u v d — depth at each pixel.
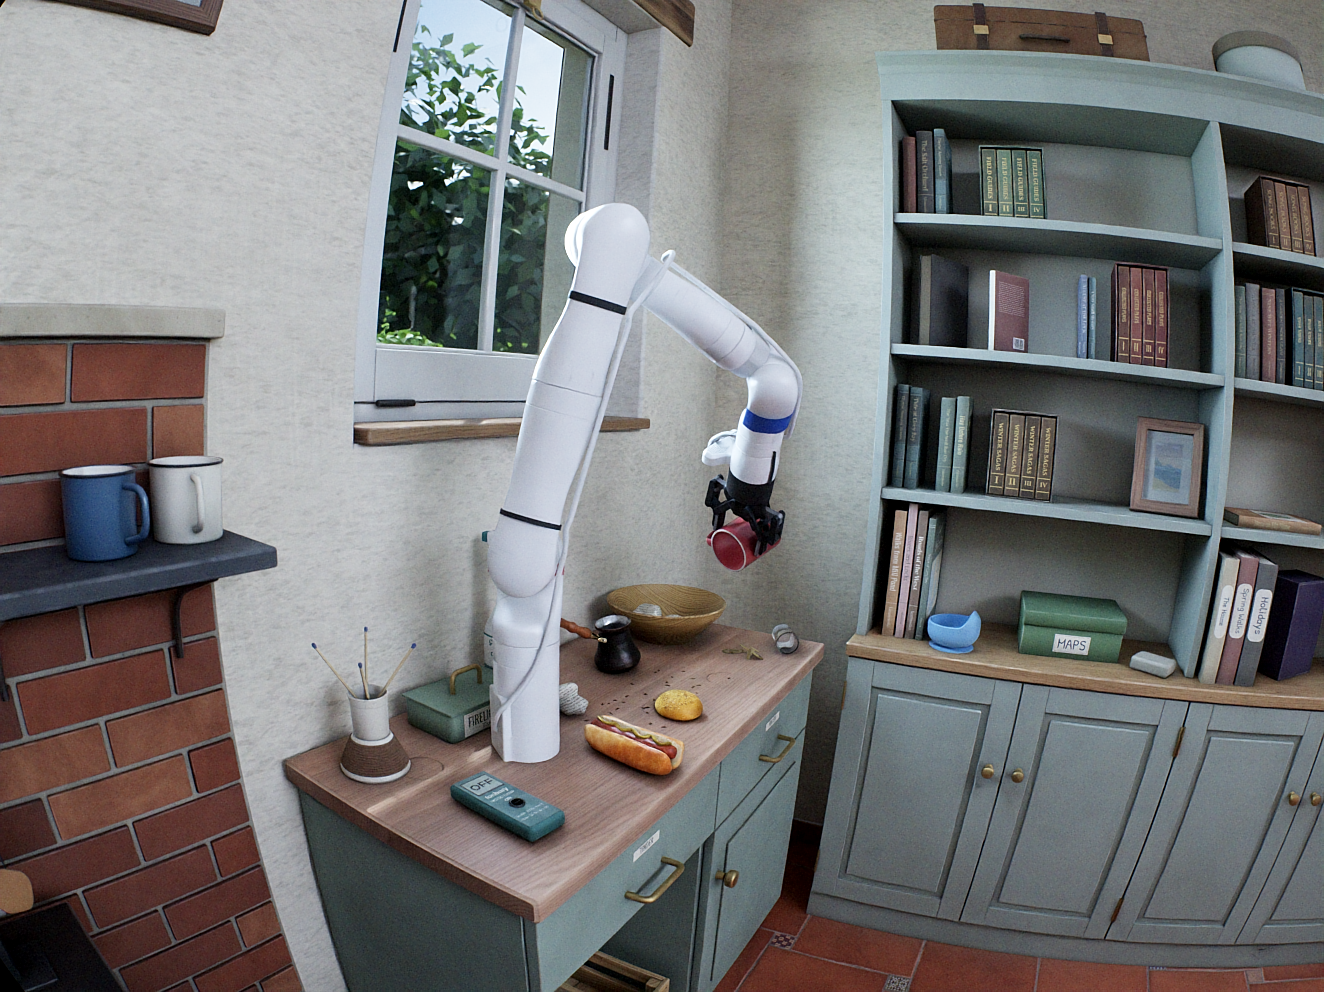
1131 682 1.250
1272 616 1.197
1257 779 1.102
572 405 0.885
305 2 0.729
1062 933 1.322
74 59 0.468
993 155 1.414
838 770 1.573
